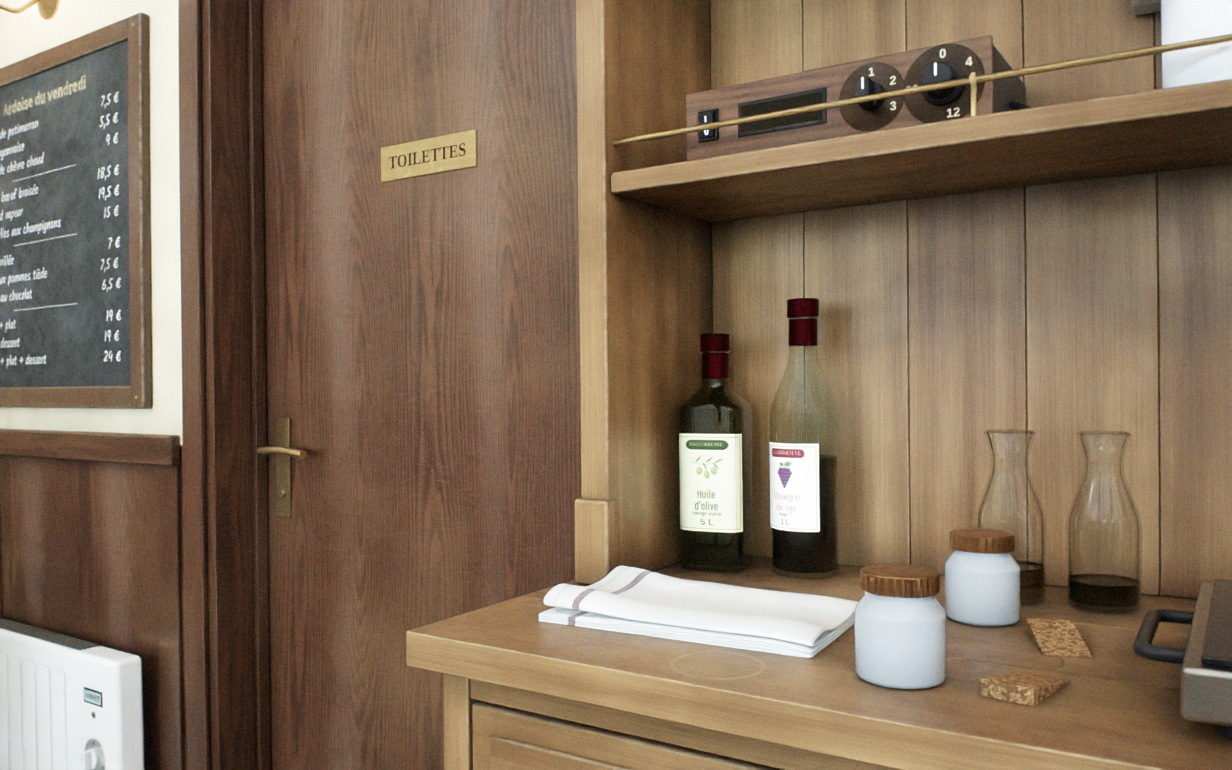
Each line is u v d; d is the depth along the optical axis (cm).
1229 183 89.8
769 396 115.5
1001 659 73.2
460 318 161.9
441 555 164.8
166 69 188.6
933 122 82.6
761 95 96.6
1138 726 58.6
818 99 93.2
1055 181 97.1
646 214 106.7
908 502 106.7
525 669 76.1
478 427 160.0
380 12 171.3
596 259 100.5
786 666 71.9
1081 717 60.4
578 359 148.7
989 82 84.7
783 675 69.7
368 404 174.2
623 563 102.4
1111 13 95.0
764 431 115.9
